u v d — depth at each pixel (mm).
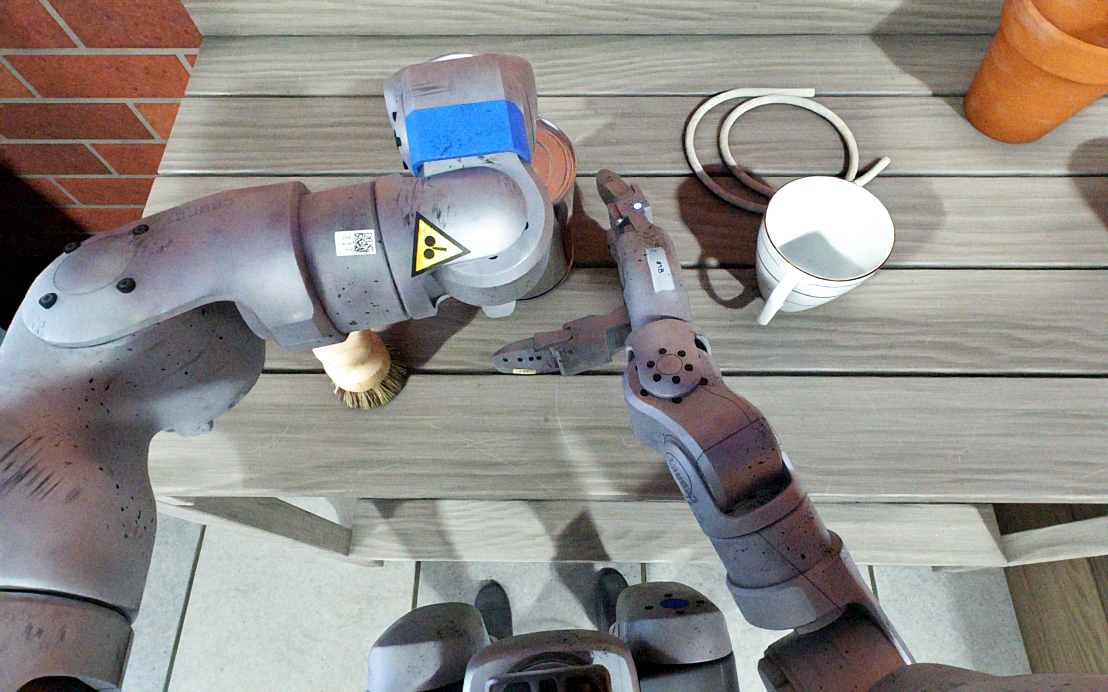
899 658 293
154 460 476
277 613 1170
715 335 515
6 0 669
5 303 1321
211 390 240
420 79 236
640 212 427
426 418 488
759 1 622
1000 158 587
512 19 644
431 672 498
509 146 231
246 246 216
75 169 921
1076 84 510
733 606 1166
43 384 196
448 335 517
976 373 503
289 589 1187
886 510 1021
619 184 456
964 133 601
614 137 603
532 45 657
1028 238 550
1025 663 1122
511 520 1021
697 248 550
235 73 645
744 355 507
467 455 475
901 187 575
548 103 623
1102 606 969
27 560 158
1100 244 547
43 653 152
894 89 625
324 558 1210
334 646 1146
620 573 1192
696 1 623
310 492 466
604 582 1167
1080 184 574
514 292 257
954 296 527
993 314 520
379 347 465
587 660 447
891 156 590
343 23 650
